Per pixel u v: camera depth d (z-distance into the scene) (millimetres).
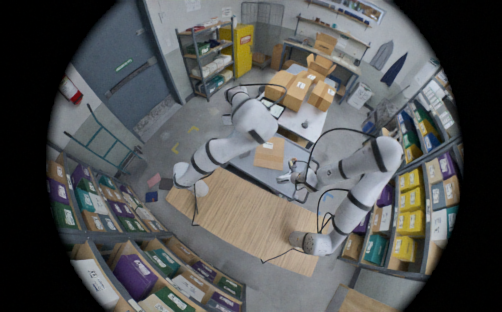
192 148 1925
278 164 952
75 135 762
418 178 762
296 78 1185
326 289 1165
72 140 739
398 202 900
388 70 1756
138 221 1023
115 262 552
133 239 706
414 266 549
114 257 576
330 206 1667
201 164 406
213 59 2295
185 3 1051
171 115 2198
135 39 988
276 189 855
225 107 2330
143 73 1412
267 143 1023
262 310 1054
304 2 1663
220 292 840
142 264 581
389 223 914
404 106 1198
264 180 900
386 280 745
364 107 2777
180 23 1242
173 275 828
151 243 954
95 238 394
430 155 666
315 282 1219
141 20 872
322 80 1339
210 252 1346
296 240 597
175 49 1484
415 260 576
